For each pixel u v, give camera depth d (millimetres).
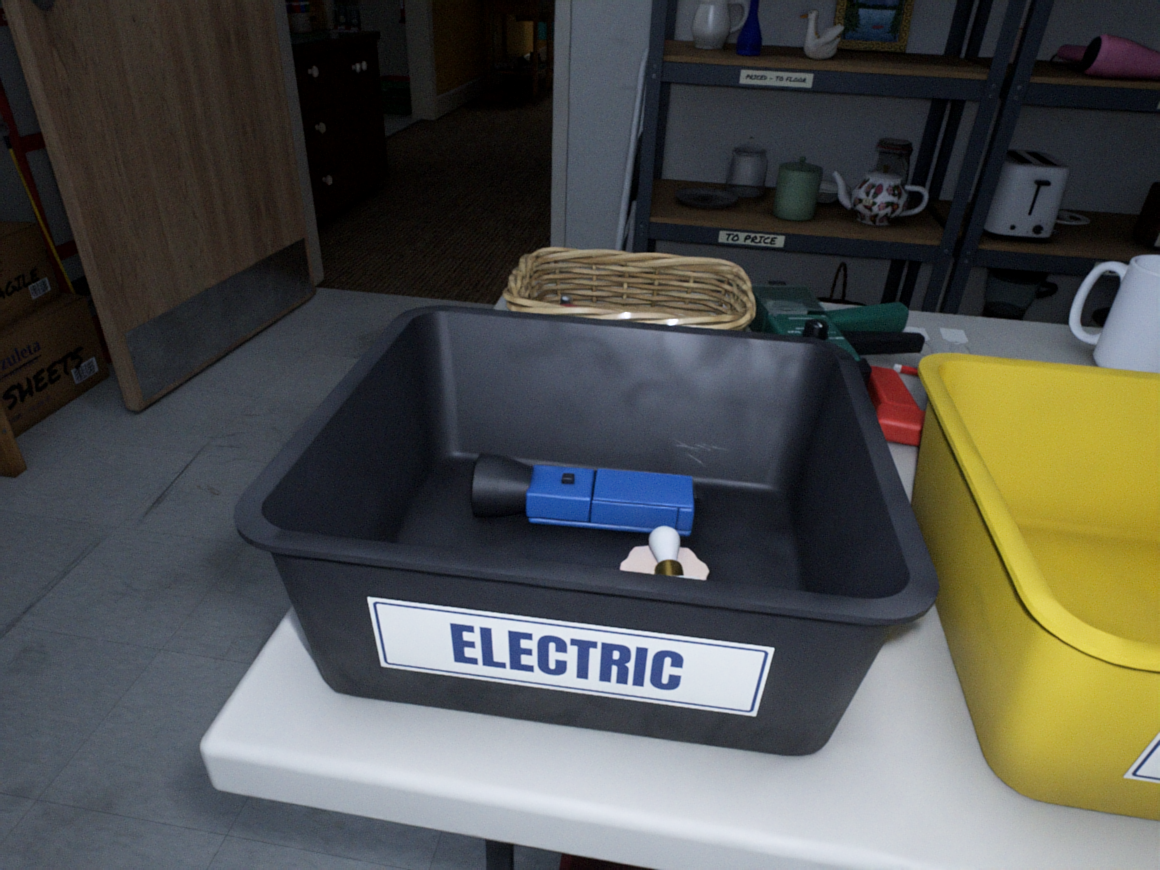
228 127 2289
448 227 3674
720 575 546
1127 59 1754
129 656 1417
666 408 617
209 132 2217
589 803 401
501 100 6723
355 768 414
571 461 649
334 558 362
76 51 1766
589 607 373
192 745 1265
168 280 2154
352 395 492
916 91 1841
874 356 872
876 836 390
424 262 3252
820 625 358
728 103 2345
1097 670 343
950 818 400
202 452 1989
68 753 1245
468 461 656
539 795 403
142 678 1376
